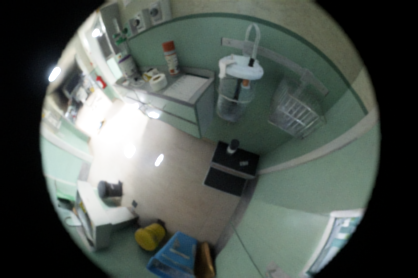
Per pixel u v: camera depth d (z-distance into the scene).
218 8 0.127
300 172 0.335
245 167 0.756
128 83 0.453
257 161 0.774
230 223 0.791
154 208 0.898
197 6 0.126
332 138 0.176
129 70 0.453
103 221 0.207
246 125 0.654
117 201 0.837
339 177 0.099
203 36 0.256
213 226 0.837
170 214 0.885
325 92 0.157
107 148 1.209
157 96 0.441
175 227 0.811
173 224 0.827
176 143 1.273
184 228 0.814
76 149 0.606
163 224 0.784
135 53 0.397
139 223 0.762
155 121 1.430
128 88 0.471
